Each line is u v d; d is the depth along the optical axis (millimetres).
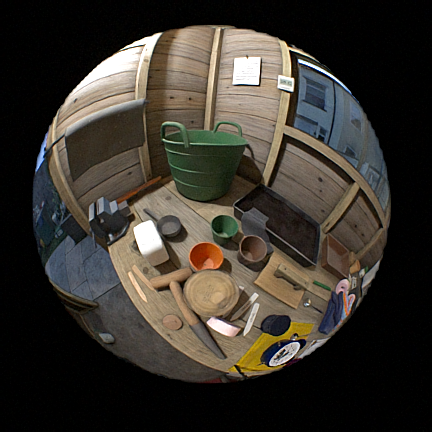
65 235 706
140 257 260
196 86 365
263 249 256
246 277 250
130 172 430
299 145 342
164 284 200
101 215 216
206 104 490
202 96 438
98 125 143
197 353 77
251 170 598
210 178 358
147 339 314
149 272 234
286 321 105
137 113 226
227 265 277
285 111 271
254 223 325
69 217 611
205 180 362
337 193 278
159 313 155
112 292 577
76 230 760
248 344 96
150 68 148
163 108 357
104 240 399
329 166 270
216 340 114
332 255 253
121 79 110
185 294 133
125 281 193
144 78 163
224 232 353
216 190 412
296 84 159
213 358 65
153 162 505
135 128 258
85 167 174
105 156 222
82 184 237
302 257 239
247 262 243
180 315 163
